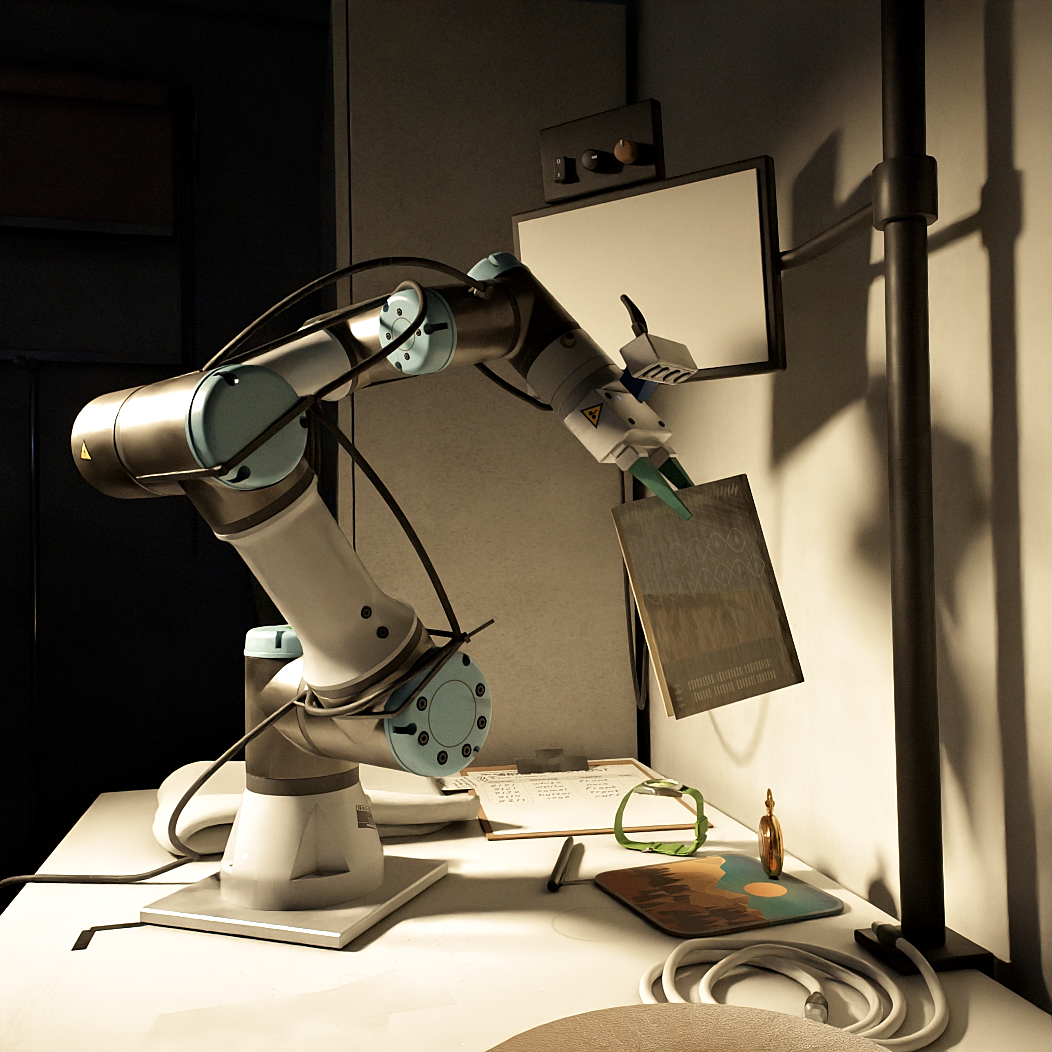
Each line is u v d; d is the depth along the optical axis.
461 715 0.722
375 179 1.340
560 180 0.951
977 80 0.729
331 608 0.673
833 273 0.921
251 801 0.795
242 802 0.810
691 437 1.251
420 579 1.339
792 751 1.005
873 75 0.857
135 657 3.129
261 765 0.791
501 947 0.716
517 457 1.373
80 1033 0.603
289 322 3.258
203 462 0.599
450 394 1.354
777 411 1.028
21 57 3.105
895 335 0.700
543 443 1.381
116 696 3.114
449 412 1.353
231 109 3.236
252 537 0.640
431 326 0.739
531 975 0.669
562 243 0.963
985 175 0.721
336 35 1.335
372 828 0.821
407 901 0.813
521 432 1.375
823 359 0.939
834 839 0.929
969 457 0.738
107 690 3.109
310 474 0.659
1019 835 0.693
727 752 1.156
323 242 1.865
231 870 0.791
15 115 2.888
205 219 3.209
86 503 3.110
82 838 1.014
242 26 3.251
